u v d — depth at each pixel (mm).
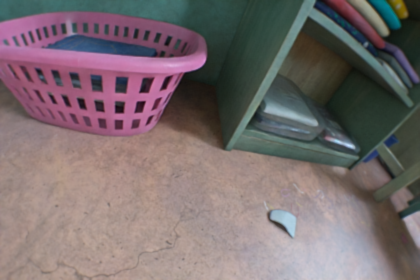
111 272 165
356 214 375
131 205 246
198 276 198
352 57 330
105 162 283
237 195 325
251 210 308
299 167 452
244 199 323
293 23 203
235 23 481
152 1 414
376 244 309
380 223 376
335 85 637
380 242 317
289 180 401
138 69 187
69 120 273
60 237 167
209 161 368
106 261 173
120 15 400
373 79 446
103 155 291
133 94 243
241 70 389
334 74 598
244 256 237
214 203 298
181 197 287
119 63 173
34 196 185
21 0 304
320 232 307
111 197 242
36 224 161
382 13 191
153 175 300
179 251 218
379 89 442
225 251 237
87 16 374
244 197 326
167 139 375
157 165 318
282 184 383
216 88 613
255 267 226
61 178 226
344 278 228
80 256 162
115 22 409
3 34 191
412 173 344
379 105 441
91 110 253
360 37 235
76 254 162
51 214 181
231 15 461
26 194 180
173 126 412
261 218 300
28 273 115
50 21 307
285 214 312
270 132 401
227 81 489
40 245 146
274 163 430
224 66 560
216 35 511
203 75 618
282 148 427
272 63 253
